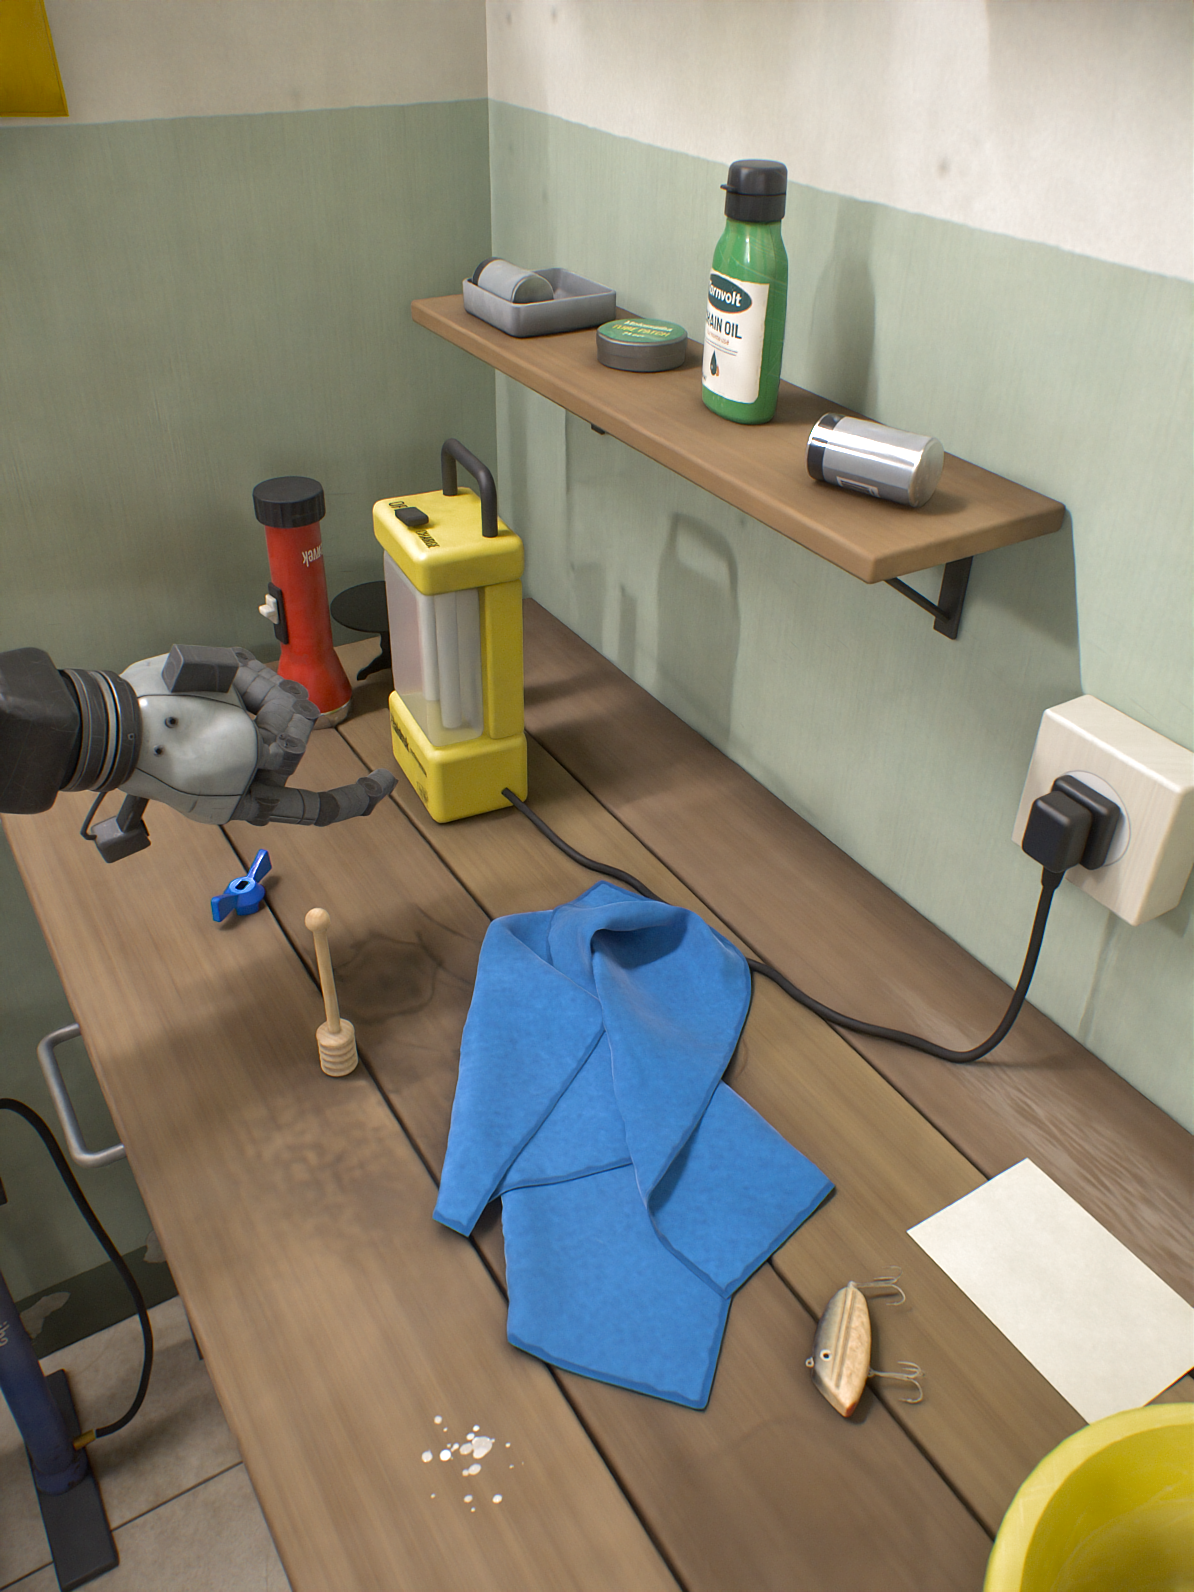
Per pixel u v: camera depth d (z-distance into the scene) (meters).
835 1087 0.696
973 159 0.621
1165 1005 0.670
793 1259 0.608
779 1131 0.671
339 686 0.981
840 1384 0.543
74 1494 1.312
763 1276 0.600
